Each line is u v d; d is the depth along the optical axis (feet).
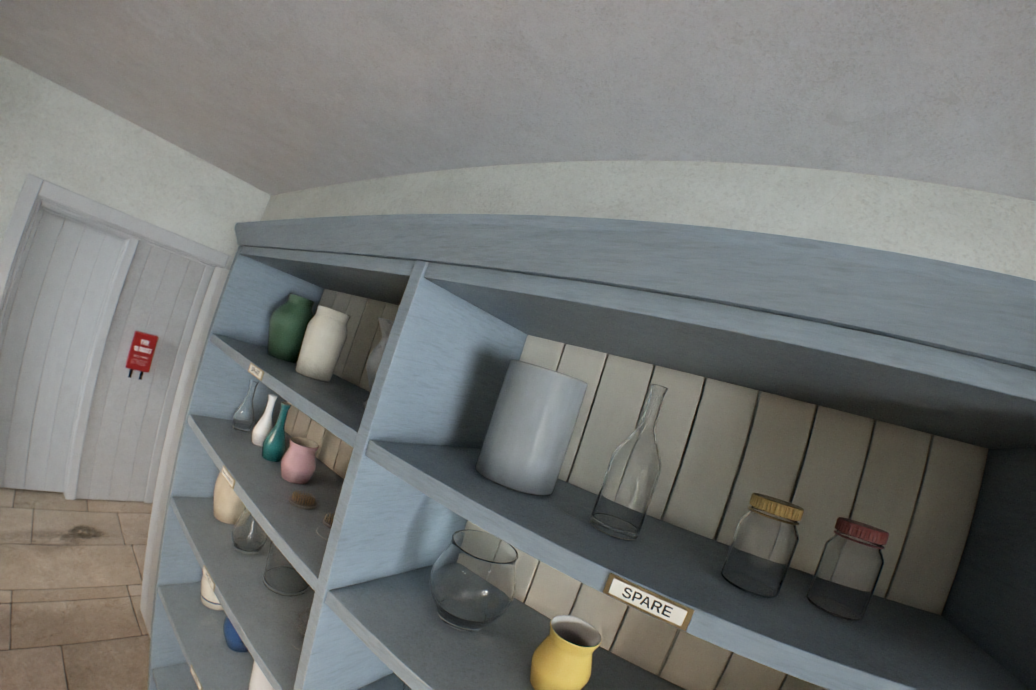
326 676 1.871
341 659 1.950
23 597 3.946
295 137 3.866
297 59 2.496
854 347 0.958
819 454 1.729
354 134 3.529
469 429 2.508
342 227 2.264
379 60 2.371
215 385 3.567
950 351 0.808
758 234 1.056
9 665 2.873
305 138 3.842
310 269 2.996
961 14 0.838
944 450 1.402
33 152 3.314
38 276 5.947
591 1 1.553
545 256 1.506
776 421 1.880
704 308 1.219
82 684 3.388
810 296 1.003
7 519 5.078
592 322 1.717
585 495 2.171
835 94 1.499
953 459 1.368
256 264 3.679
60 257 6.261
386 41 2.168
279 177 5.304
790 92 1.622
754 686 1.570
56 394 6.615
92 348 7.103
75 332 6.816
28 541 5.003
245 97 3.180
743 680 1.607
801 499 1.723
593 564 1.204
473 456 2.305
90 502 7.197
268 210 6.226
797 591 1.315
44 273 6.042
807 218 2.031
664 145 2.446
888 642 0.915
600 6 1.566
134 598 5.461
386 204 4.211
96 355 7.103
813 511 1.678
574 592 2.199
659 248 1.235
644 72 1.894
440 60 2.257
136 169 4.503
